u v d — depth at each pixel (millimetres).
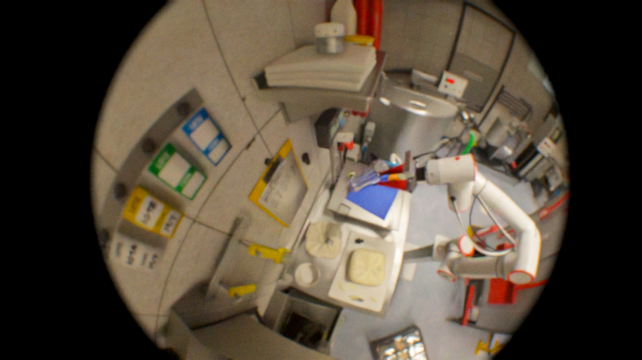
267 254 353
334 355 949
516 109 1275
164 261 148
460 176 317
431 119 1203
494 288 660
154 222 125
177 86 127
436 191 1890
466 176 306
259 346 194
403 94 1384
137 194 98
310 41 377
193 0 62
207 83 171
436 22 1111
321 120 492
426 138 1419
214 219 262
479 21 714
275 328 561
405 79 1636
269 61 275
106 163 52
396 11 1226
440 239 800
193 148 189
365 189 914
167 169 139
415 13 1142
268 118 348
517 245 251
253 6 159
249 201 364
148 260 107
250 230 392
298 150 553
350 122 1322
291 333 586
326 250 746
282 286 755
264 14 192
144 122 99
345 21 332
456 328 886
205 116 177
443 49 1385
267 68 233
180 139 162
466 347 664
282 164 434
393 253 759
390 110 1353
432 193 1880
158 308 107
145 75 73
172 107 131
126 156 83
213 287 236
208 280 252
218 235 279
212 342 132
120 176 76
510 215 292
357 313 1207
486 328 480
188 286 194
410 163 388
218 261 284
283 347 225
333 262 778
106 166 52
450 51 1352
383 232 849
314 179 819
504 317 376
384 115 1455
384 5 1208
